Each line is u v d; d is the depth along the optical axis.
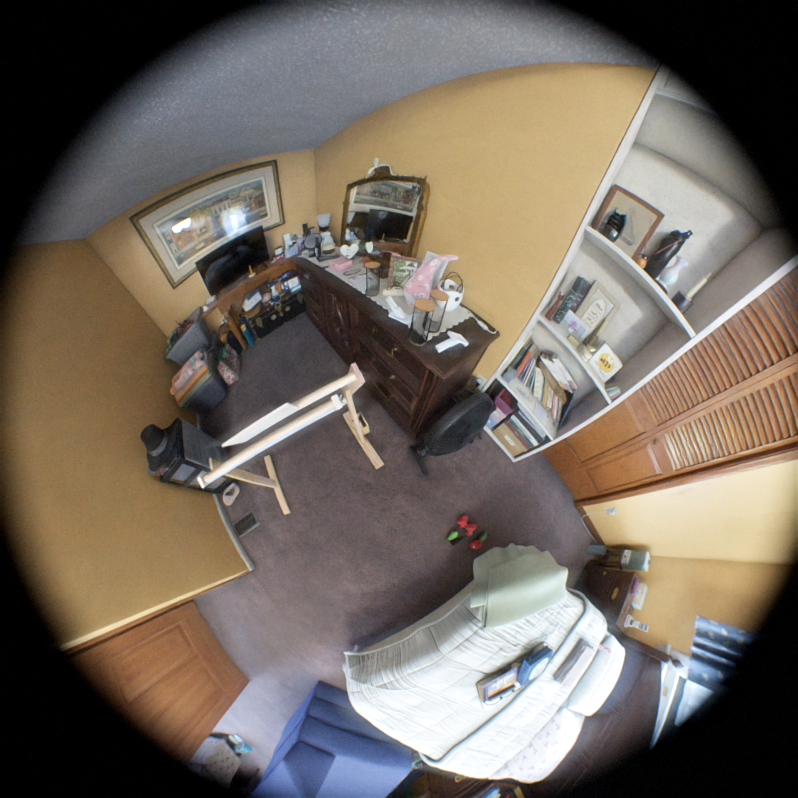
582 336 0.588
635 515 0.459
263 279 1.218
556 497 1.195
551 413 0.995
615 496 0.666
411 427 1.339
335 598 0.735
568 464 1.136
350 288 0.925
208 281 0.777
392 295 0.881
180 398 0.804
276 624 0.447
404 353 0.882
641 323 0.285
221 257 0.730
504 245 0.542
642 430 0.441
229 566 0.493
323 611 0.644
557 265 0.418
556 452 1.222
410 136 0.256
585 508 1.015
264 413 1.341
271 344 1.689
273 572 0.735
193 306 0.894
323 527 1.021
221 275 0.861
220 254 0.700
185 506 0.471
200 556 0.340
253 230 0.786
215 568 0.378
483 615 0.382
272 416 0.336
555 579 0.381
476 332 0.833
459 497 1.209
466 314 0.891
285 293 1.605
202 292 0.900
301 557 0.869
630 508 0.517
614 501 0.682
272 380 1.492
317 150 0.471
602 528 0.813
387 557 0.970
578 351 0.580
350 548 0.974
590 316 0.521
